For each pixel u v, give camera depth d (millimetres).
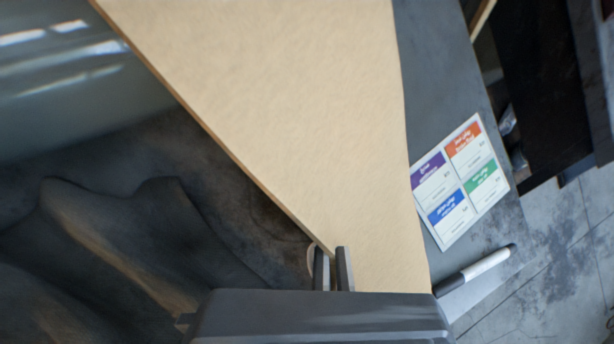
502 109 992
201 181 146
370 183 126
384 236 147
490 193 225
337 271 107
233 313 64
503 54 459
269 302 69
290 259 172
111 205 113
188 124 140
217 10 58
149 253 123
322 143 95
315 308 71
